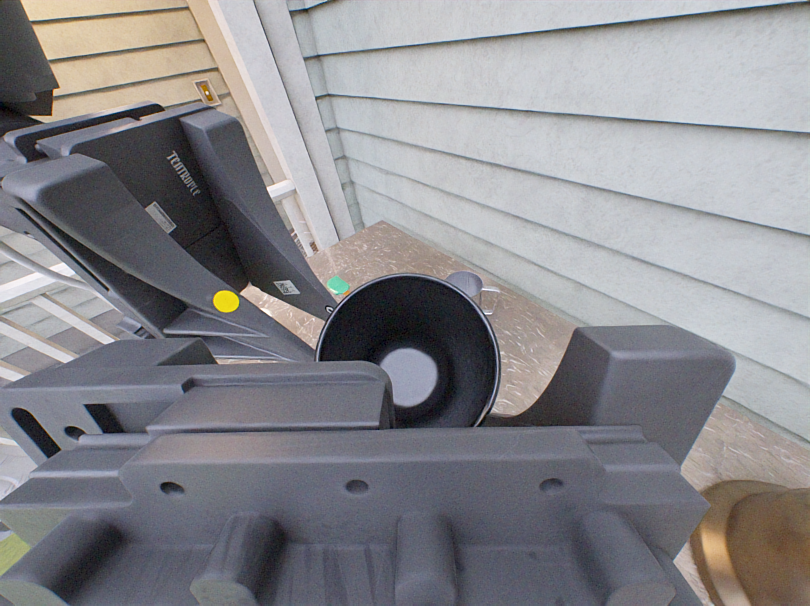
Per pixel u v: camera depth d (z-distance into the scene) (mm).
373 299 141
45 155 85
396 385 186
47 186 71
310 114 1169
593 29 466
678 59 411
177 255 103
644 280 611
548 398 61
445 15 631
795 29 333
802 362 482
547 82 549
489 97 651
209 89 1697
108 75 1430
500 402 470
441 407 164
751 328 513
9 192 70
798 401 519
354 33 876
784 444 382
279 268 152
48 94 136
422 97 801
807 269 424
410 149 978
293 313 689
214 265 149
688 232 509
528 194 714
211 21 1537
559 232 711
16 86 110
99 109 1468
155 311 120
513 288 955
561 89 536
